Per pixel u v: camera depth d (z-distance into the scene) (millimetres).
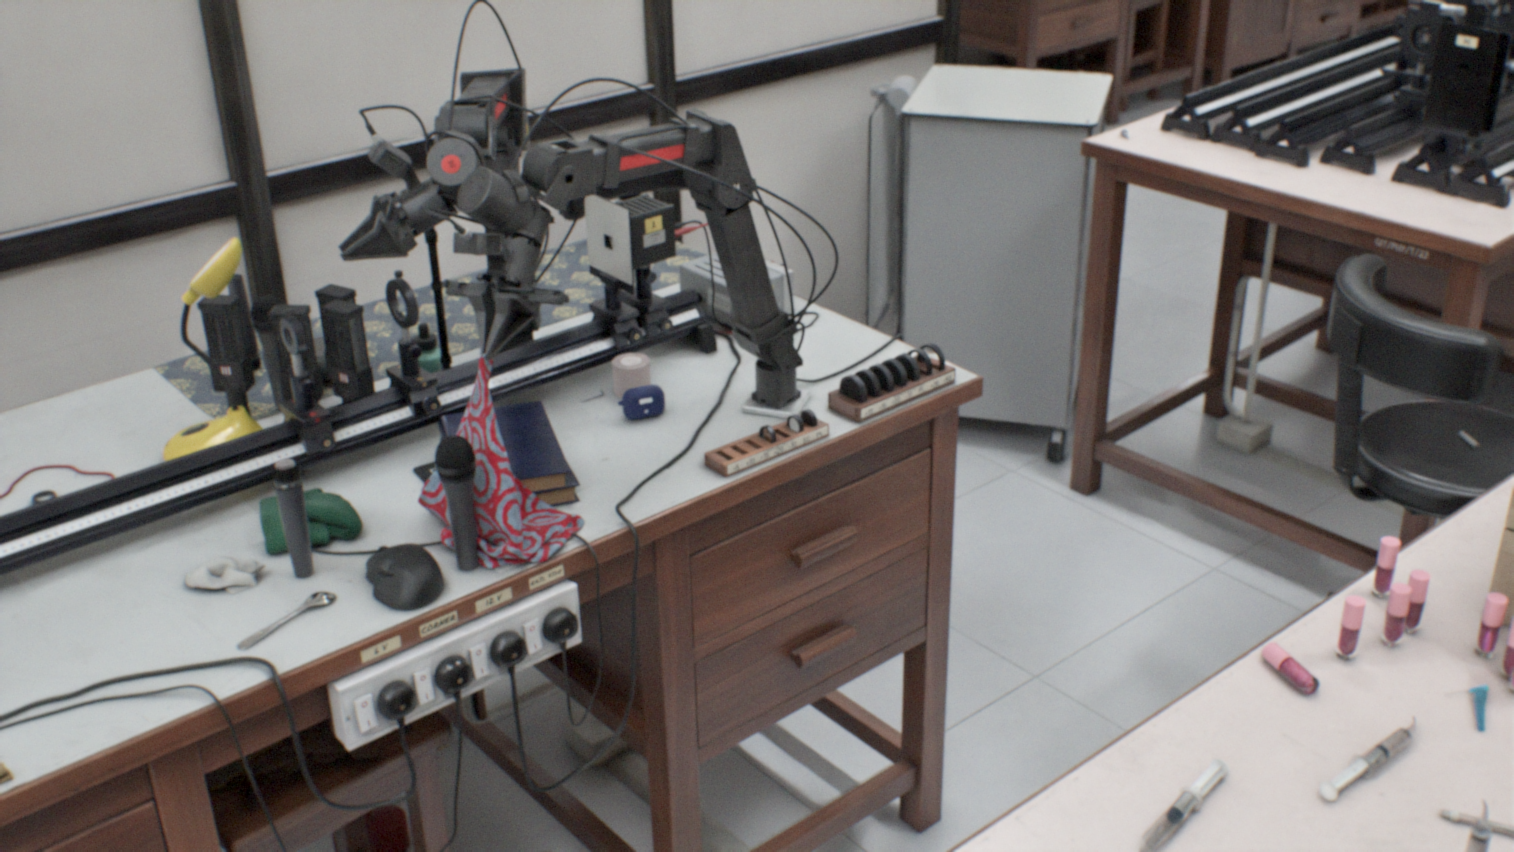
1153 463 3682
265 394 2401
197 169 3063
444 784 2931
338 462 2209
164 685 1756
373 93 3251
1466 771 1601
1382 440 2861
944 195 3780
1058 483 3896
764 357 2259
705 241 3982
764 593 2303
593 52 3570
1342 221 3077
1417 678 1739
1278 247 3935
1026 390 3948
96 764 1653
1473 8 3360
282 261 3244
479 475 1941
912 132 3732
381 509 2092
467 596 1907
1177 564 3564
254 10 3031
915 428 2410
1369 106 3472
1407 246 3025
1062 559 3588
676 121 2065
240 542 2023
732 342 2536
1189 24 6733
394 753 2113
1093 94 3807
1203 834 1524
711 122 2073
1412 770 1603
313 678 1797
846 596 2432
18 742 1671
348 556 1990
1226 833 1525
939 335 3945
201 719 1718
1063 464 3981
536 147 1977
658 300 2446
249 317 2432
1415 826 1530
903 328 3957
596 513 2076
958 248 3830
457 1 3305
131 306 3068
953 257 3844
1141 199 5717
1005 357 3923
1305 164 3279
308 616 1873
